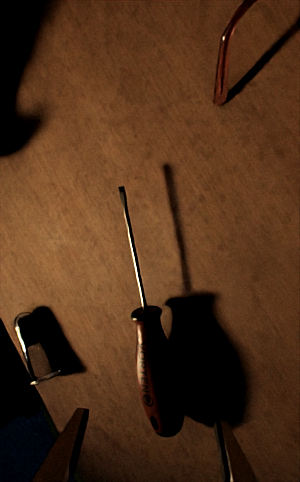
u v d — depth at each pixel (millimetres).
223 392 248
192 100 218
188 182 230
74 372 324
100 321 295
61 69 263
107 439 318
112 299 283
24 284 335
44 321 331
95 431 325
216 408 253
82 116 262
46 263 314
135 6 224
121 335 286
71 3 248
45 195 298
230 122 209
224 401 249
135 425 297
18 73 285
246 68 199
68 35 254
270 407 232
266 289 218
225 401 248
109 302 285
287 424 229
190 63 214
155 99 230
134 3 224
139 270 246
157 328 246
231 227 221
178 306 253
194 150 223
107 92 247
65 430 183
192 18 208
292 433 228
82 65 253
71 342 318
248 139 205
